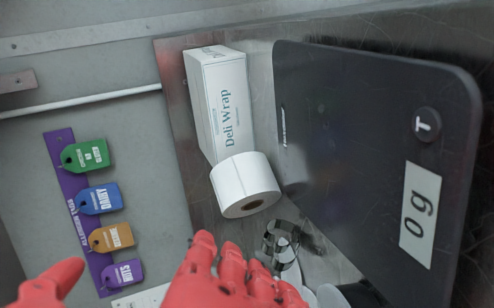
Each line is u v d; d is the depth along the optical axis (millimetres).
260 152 460
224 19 615
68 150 583
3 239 611
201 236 215
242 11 620
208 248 203
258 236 629
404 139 200
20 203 604
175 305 122
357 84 228
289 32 338
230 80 472
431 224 195
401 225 219
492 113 166
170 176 671
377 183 233
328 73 257
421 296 218
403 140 200
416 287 220
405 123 196
